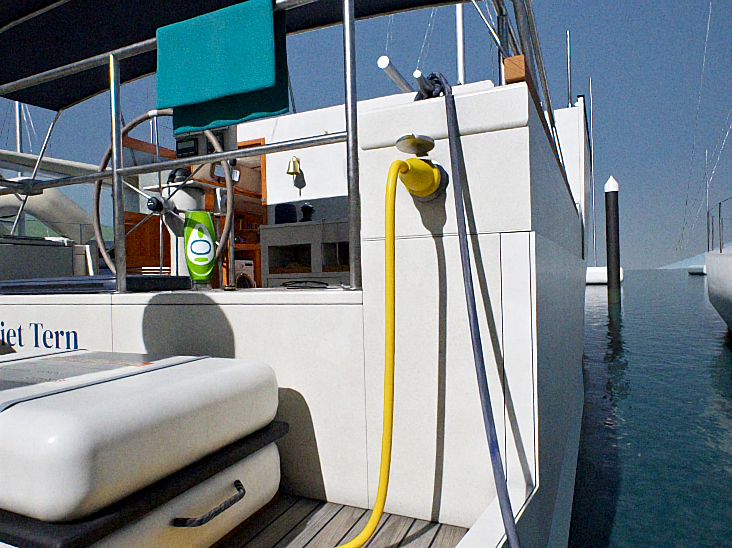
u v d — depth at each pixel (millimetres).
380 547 836
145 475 652
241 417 833
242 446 835
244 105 1144
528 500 786
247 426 854
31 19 2901
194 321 1150
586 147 4078
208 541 760
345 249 4238
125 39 3159
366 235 961
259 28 1071
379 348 954
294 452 1040
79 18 2909
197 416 737
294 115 4457
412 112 917
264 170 4595
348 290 986
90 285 1403
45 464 555
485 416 653
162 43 1189
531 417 838
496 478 605
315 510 975
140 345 1225
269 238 4044
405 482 936
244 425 844
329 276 3815
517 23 1103
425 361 915
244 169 5962
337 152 4280
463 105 877
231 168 2481
